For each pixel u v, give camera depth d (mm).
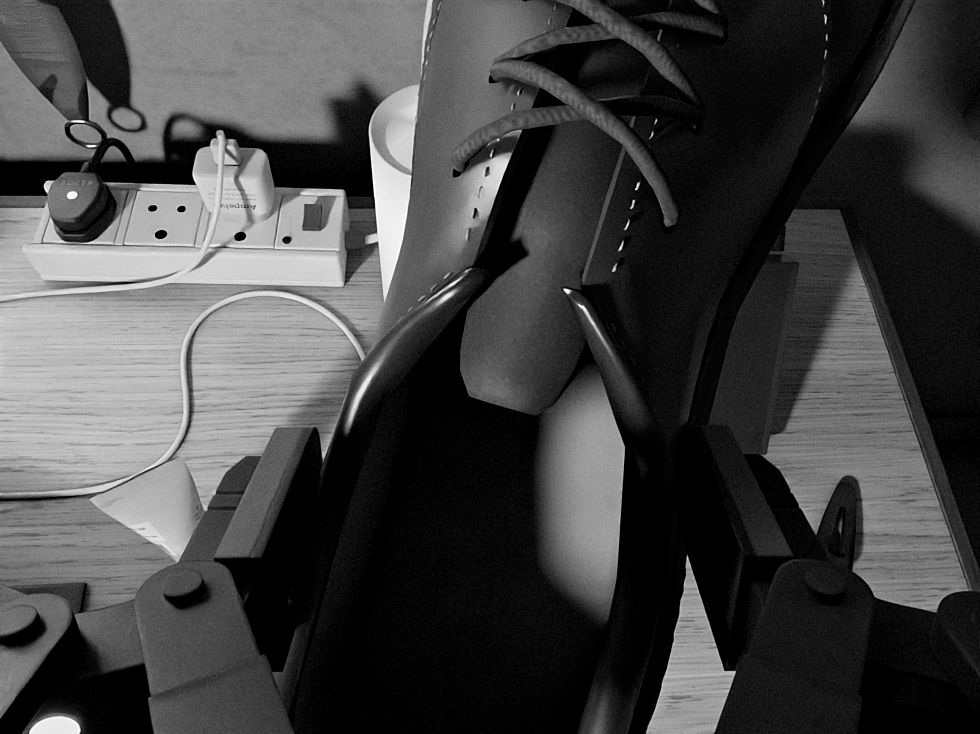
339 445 125
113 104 615
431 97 145
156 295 543
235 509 125
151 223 531
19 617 95
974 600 98
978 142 700
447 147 123
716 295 147
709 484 125
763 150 136
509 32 125
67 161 665
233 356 524
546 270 111
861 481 508
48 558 453
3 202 574
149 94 609
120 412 499
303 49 580
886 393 541
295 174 692
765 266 450
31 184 686
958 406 1191
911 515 498
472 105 123
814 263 593
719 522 120
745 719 77
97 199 512
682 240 117
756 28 128
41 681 91
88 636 101
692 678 442
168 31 561
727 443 132
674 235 115
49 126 631
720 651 119
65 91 556
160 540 400
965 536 493
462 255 109
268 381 516
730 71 124
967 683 90
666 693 438
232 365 520
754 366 473
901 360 555
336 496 127
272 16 555
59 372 510
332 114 635
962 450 1292
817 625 95
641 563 114
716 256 132
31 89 599
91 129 636
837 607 97
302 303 547
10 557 452
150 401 504
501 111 115
